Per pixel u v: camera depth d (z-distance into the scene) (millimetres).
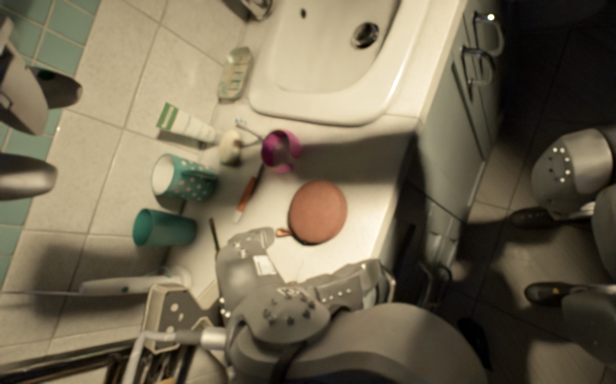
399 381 88
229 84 640
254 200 533
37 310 506
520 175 1016
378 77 417
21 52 412
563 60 1007
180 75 583
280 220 488
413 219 527
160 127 537
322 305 144
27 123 139
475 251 1046
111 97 506
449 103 533
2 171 140
